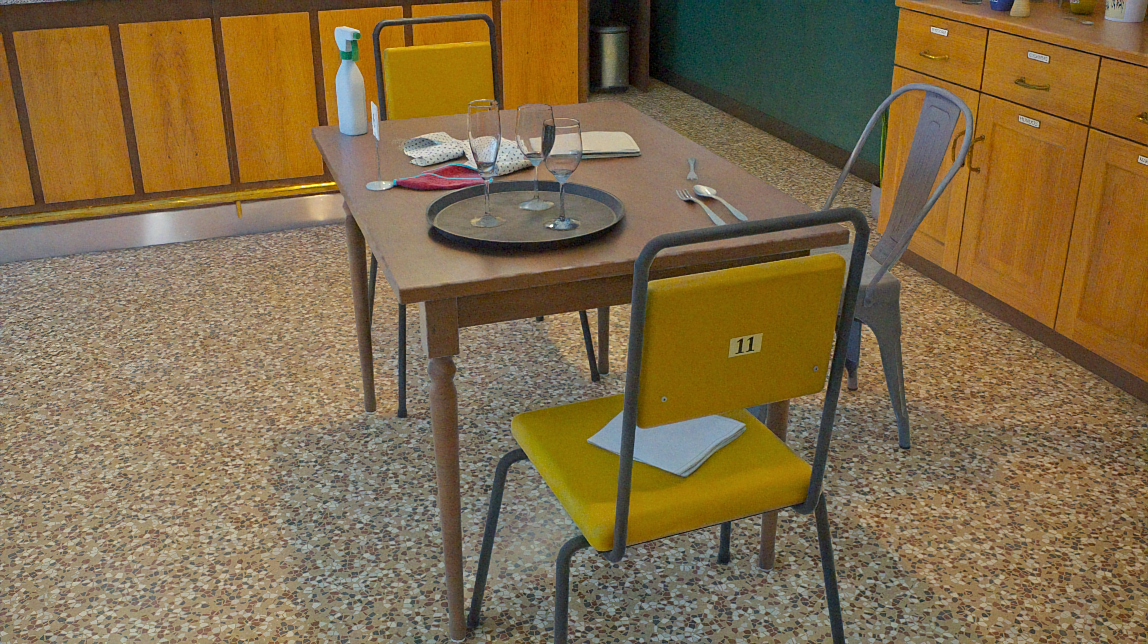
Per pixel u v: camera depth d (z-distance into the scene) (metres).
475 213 2.037
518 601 2.199
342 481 2.611
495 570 2.292
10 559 2.329
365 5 4.069
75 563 2.317
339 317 3.495
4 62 3.732
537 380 3.085
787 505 1.739
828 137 5.047
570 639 2.094
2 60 3.727
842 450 2.723
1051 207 3.088
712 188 2.182
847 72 4.827
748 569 2.288
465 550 2.357
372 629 2.123
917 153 2.647
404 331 2.852
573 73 4.418
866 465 2.657
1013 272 3.273
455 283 1.743
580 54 4.410
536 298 1.872
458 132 2.603
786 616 2.149
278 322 3.463
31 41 3.736
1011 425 2.827
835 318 1.562
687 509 1.670
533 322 3.448
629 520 1.640
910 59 3.593
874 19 4.582
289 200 4.234
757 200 2.109
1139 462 2.653
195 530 2.428
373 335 3.368
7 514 2.486
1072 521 2.429
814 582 2.245
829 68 4.958
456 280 1.746
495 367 3.161
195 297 3.655
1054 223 3.076
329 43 4.066
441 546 2.371
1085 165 2.935
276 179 4.201
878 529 2.413
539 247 1.860
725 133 5.567
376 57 3.012
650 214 2.037
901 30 3.616
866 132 2.781
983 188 3.343
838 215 1.466
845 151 4.918
